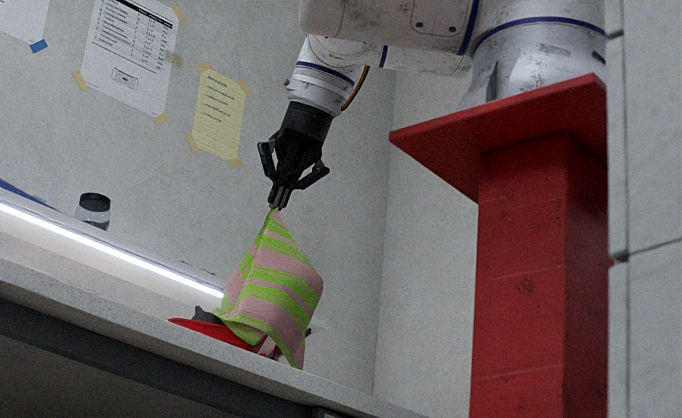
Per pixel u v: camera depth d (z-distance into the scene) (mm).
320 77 2129
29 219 2316
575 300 1226
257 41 3095
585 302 1241
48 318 1723
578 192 1278
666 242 767
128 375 1796
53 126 2632
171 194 2794
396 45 1422
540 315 1220
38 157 2587
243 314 1980
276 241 2096
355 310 3073
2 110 2557
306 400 1962
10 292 1663
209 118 2925
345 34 1403
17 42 2624
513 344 1226
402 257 3132
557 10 1337
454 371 2867
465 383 2830
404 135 1326
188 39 2947
